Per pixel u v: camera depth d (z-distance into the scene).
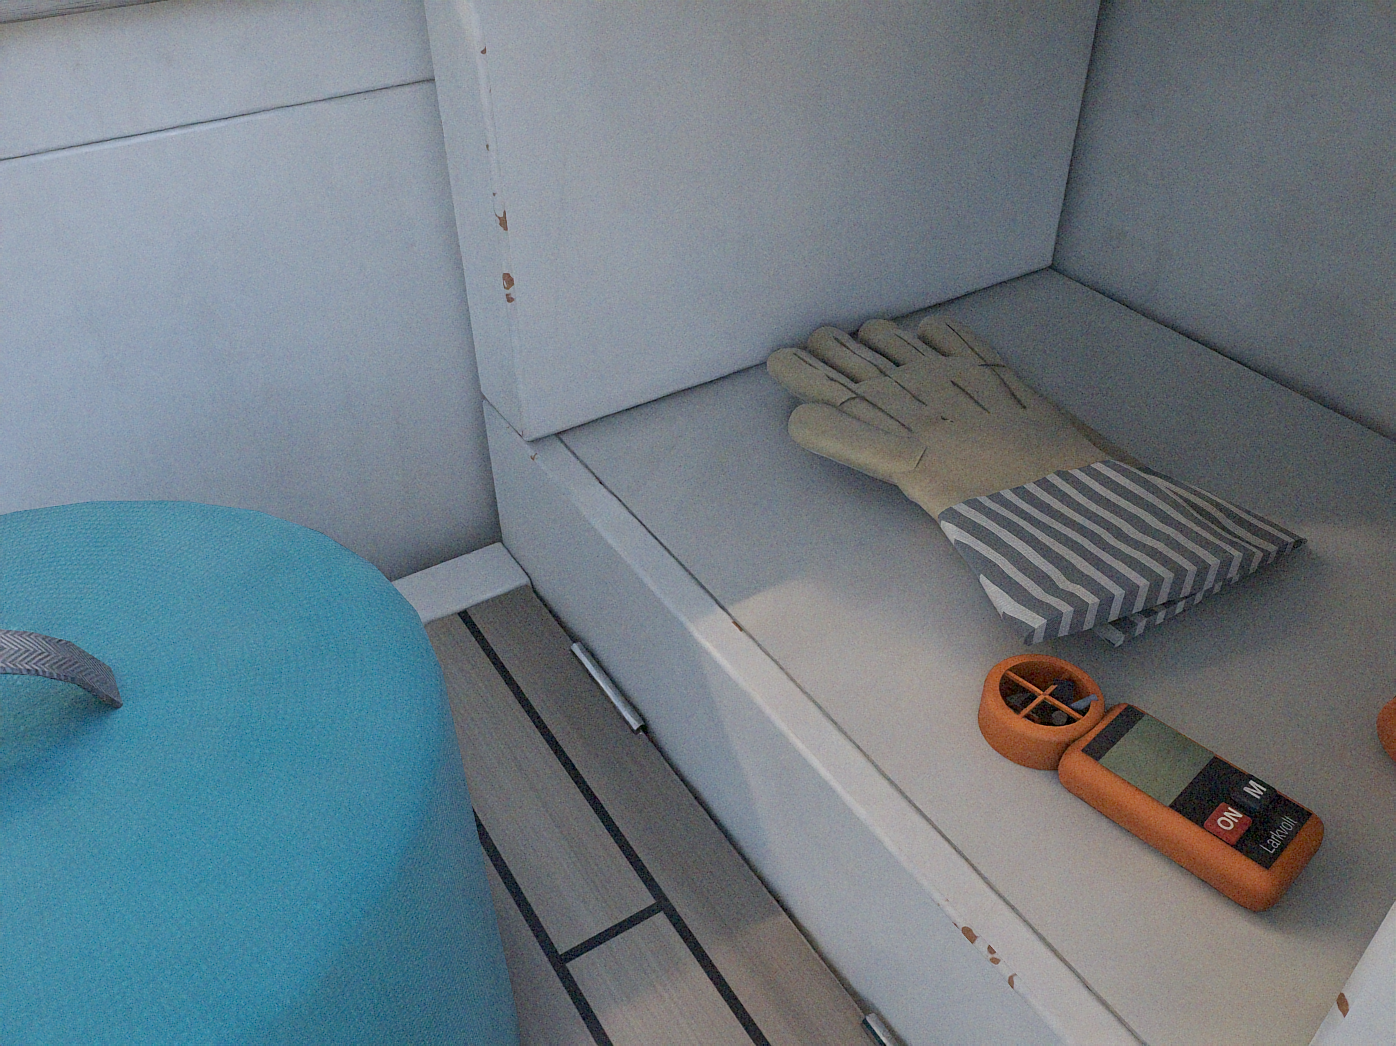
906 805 0.423
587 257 0.565
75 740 0.301
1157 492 0.516
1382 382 0.619
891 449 0.544
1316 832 0.391
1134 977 0.369
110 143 0.519
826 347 0.631
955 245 0.702
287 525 0.379
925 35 0.607
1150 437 0.609
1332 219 0.612
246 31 0.525
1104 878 0.398
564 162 0.532
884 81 0.608
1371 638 0.489
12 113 0.493
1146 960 0.373
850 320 0.686
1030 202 0.718
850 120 0.609
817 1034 0.459
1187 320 0.712
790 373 0.609
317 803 0.284
